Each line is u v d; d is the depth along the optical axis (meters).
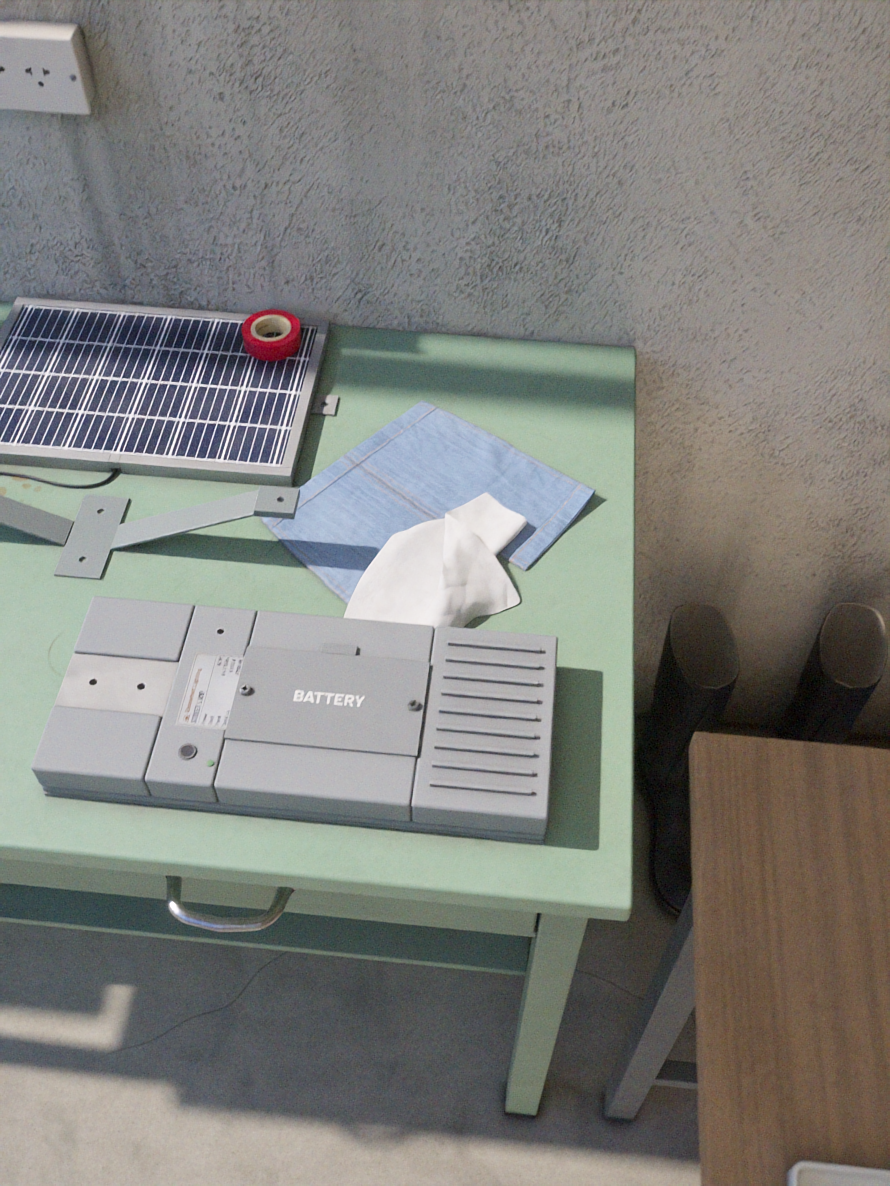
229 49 1.046
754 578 1.557
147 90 1.086
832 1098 0.694
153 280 1.263
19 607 1.039
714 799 0.815
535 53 1.020
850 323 1.213
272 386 1.194
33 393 1.186
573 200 1.132
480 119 1.075
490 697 0.925
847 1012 0.726
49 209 1.203
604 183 1.114
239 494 1.042
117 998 1.573
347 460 1.147
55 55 1.030
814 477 1.396
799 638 1.652
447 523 1.081
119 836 0.904
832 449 1.357
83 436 1.148
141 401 1.180
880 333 1.220
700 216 1.132
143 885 1.006
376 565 1.058
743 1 0.967
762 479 1.408
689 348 1.261
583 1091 1.504
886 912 0.766
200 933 1.418
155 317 1.260
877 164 1.070
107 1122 1.477
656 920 1.645
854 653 1.588
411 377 1.227
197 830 0.907
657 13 0.982
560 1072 1.518
